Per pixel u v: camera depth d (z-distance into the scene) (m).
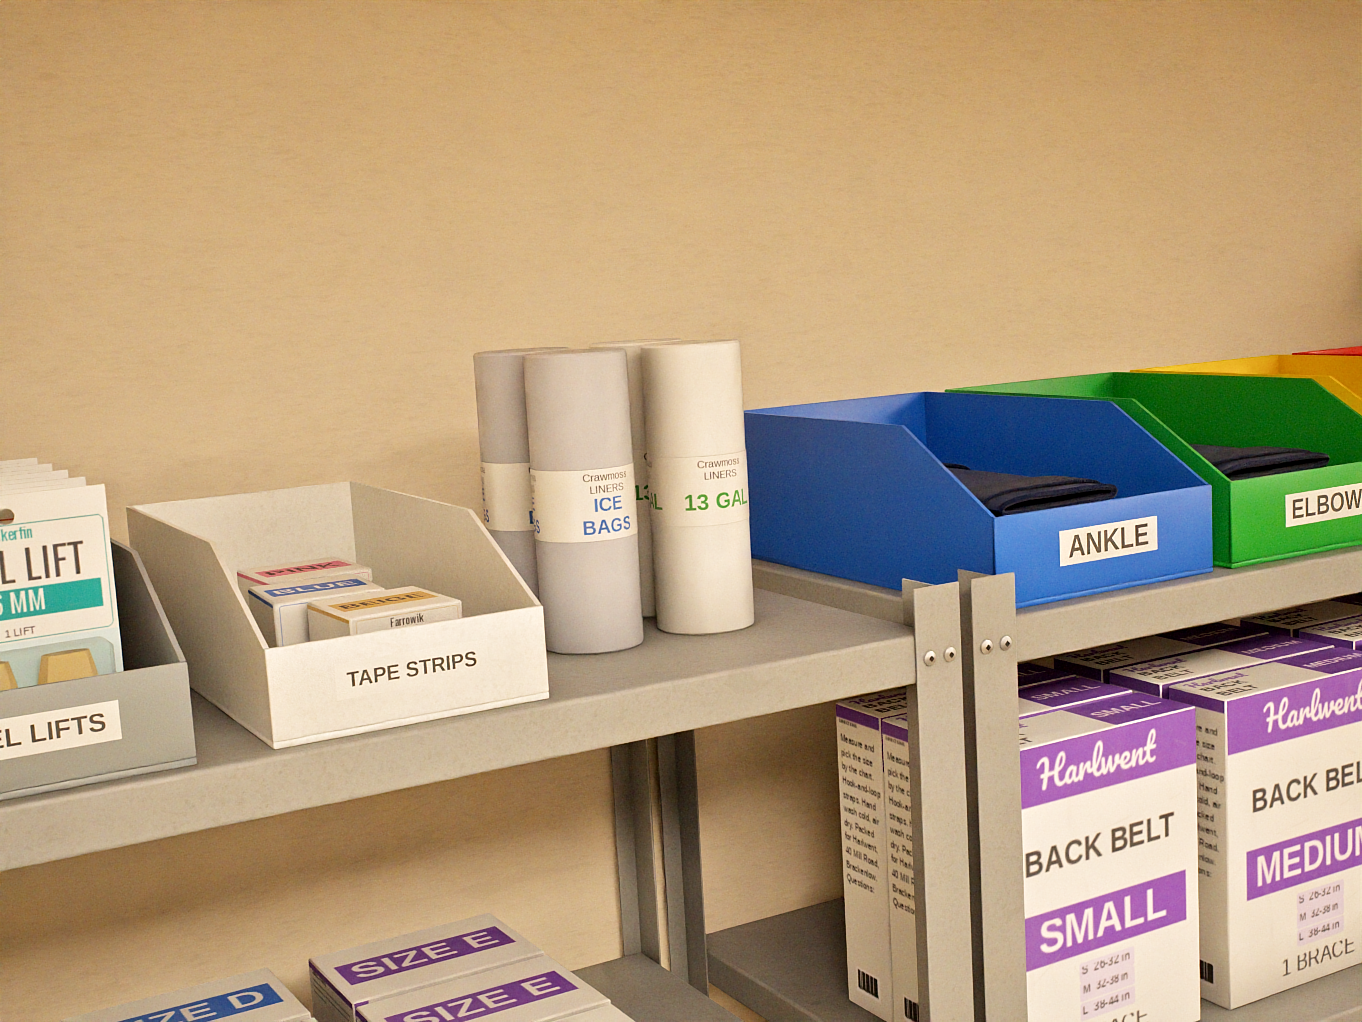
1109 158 1.738
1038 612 1.145
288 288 1.337
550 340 1.452
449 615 0.982
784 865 1.621
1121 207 1.752
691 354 1.103
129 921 1.322
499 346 1.429
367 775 0.920
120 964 1.322
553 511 1.081
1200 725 1.341
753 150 1.532
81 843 0.850
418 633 0.940
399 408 1.391
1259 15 1.822
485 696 0.963
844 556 1.297
